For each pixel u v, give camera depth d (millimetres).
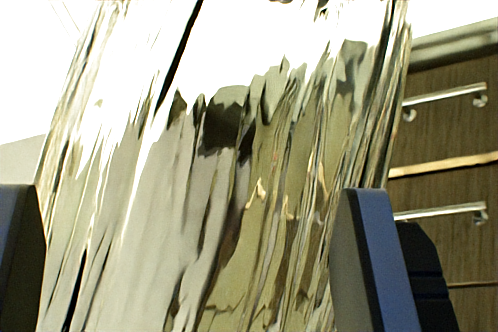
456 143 966
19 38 293
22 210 116
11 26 288
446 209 902
